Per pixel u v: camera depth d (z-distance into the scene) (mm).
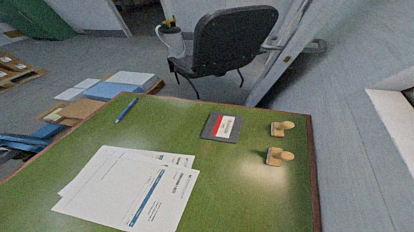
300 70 600
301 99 474
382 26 272
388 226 150
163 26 1740
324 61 433
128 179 264
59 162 293
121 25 2928
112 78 1573
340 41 393
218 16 695
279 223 213
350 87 277
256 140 315
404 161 155
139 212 227
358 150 215
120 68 2222
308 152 292
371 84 235
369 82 240
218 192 245
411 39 209
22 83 1994
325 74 396
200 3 2232
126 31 3093
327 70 395
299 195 238
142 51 2656
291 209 225
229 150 300
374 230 159
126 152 304
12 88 1925
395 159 163
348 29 380
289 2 1990
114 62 2374
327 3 283
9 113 1578
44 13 2801
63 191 253
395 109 208
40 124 1448
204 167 277
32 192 255
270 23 878
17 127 1430
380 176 170
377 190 172
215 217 221
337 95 312
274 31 2433
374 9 314
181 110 389
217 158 289
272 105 792
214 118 350
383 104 215
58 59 2525
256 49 1123
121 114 375
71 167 285
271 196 239
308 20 320
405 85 221
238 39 922
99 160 292
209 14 701
